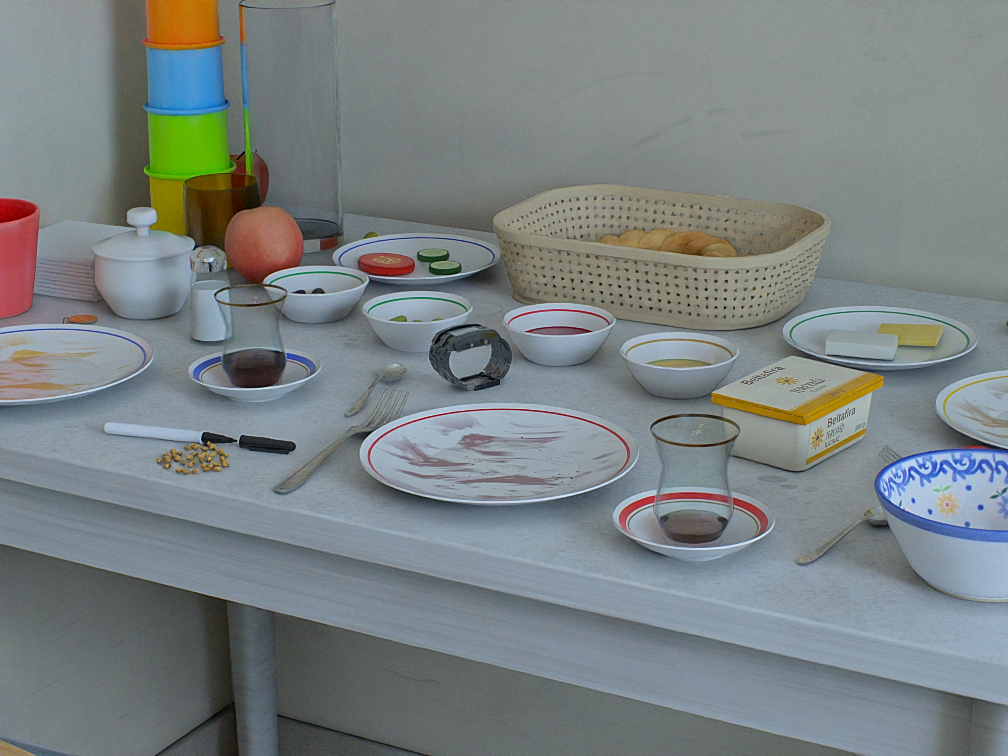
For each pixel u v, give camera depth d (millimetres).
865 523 1496
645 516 1481
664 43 2129
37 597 2322
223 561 1635
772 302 1929
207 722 2636
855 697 1391
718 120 2124
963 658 1299
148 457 1634
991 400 1712
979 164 2003
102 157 2307
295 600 1610
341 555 1522
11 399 1752
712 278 1895
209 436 1655
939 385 1778
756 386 1621
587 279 1957
